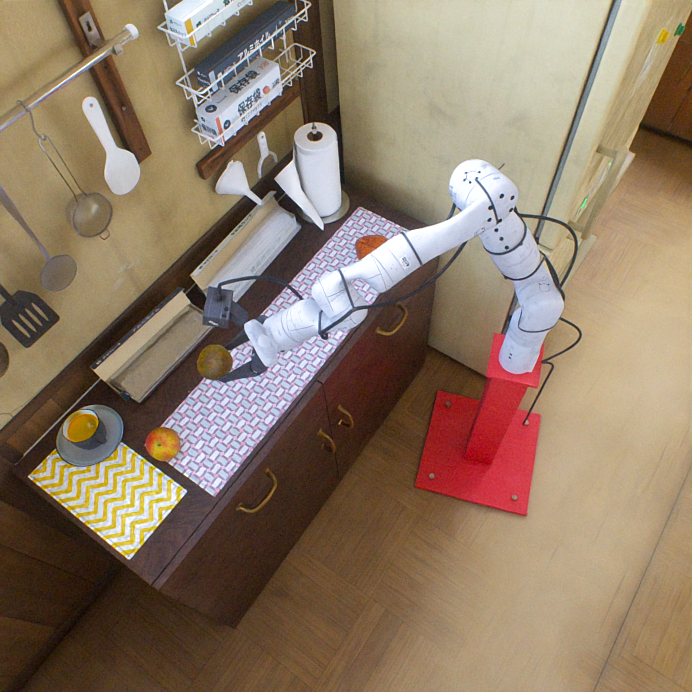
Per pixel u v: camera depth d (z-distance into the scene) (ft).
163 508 4.337
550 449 7.391
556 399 7.726
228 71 4.013
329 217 5.678
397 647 6.338
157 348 4.833
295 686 6.180
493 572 6.690
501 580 6.647
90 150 3.763
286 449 4.865
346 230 5.621
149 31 3.701
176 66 4.009
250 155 5.143
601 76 3.965
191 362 4.953
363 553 6.825
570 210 4.982
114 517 4.313
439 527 6.951
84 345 4.569
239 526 4.816
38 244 3.466
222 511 4.352
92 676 6.269
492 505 7.018
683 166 9.741
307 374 4.866
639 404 7.664
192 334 4.942
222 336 5.072
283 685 6.187
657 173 9.677
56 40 3.240
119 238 4.334
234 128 4.340
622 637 6.336
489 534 6.898
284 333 3.687
